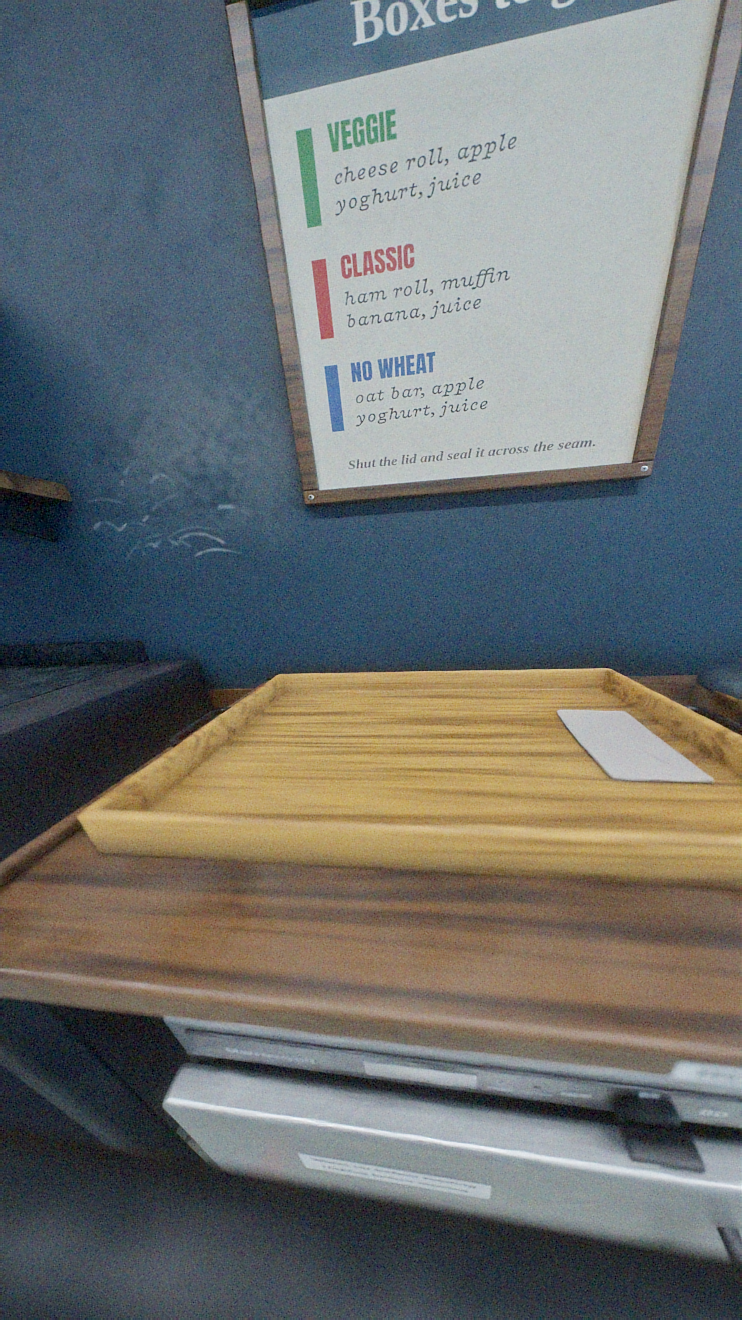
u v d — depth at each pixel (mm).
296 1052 264
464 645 574
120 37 341
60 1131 382
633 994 142
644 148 331
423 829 191
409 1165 263
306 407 444
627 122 325
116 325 440
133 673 554
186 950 168
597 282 372
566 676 466
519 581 521
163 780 279
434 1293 54
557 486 464
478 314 393
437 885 196
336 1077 343
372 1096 268
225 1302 54
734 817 226
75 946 173
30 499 513
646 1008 137
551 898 184
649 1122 226
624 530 477
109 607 615
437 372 419
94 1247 60
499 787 270
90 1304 55
